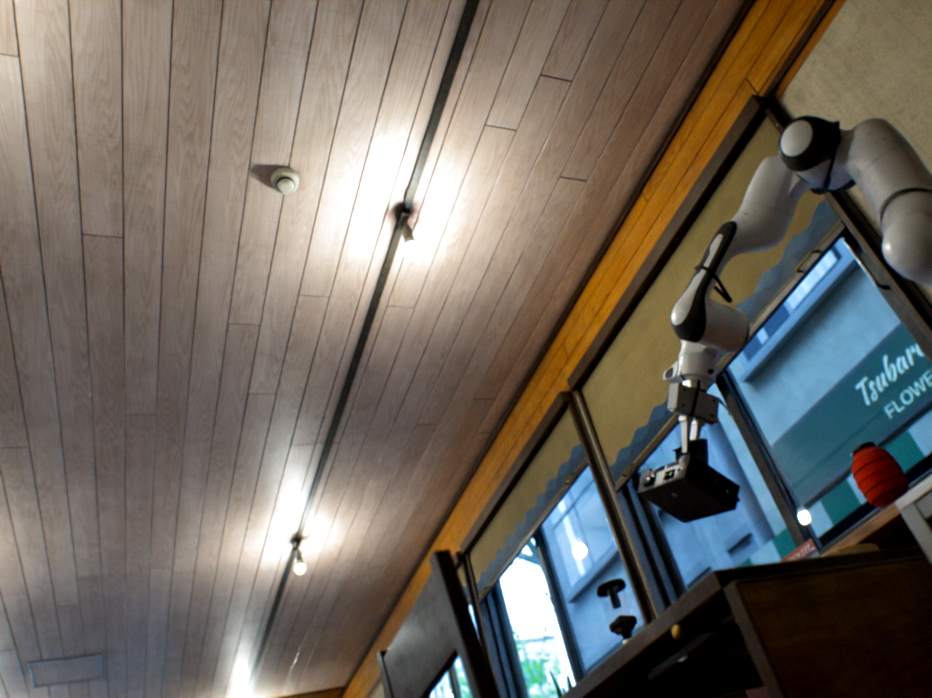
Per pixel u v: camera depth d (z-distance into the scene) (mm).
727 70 2623
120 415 3338
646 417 2954
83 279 2713
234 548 4549
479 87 2526
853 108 2143
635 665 1296
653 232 2985
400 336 3418
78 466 3541
